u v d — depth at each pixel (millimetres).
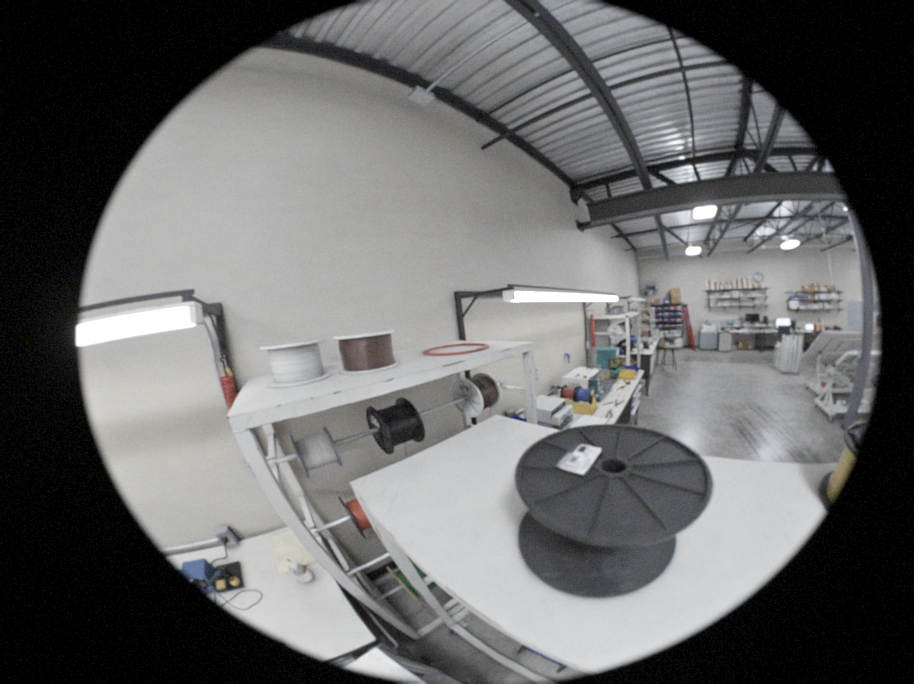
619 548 233
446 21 544
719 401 2863
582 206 3534
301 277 909
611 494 216
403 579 756
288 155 753
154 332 453
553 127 1834
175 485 412
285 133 701
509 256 1991
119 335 201
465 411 1136
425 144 1328
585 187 3044
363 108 959
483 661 379
